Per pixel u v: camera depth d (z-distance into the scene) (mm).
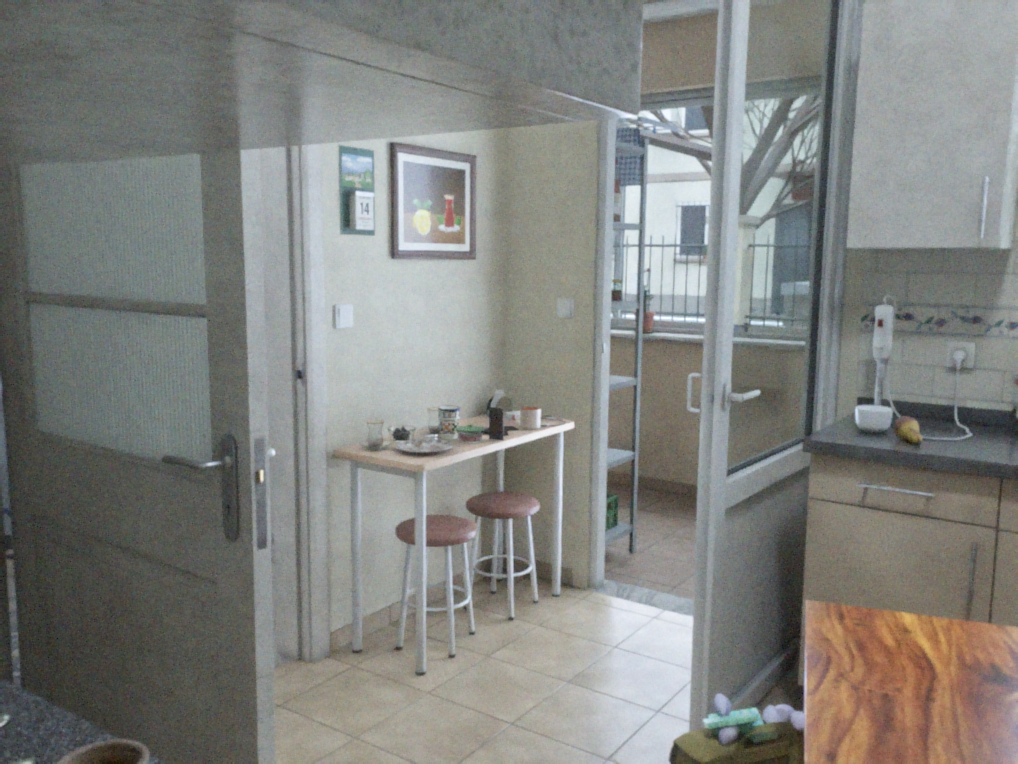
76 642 2109
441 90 209
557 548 3755
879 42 2681
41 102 236
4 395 2196
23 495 2191
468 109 235
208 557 1737
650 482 5546
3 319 2156
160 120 264
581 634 3413
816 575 2708
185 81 203
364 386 3255
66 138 311
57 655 2175
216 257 1620
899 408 3056
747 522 2743
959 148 2592
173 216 1715
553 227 3771
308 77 196
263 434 1639
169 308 1739
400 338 3393
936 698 1380
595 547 3842
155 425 1832
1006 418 2880
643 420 5532
